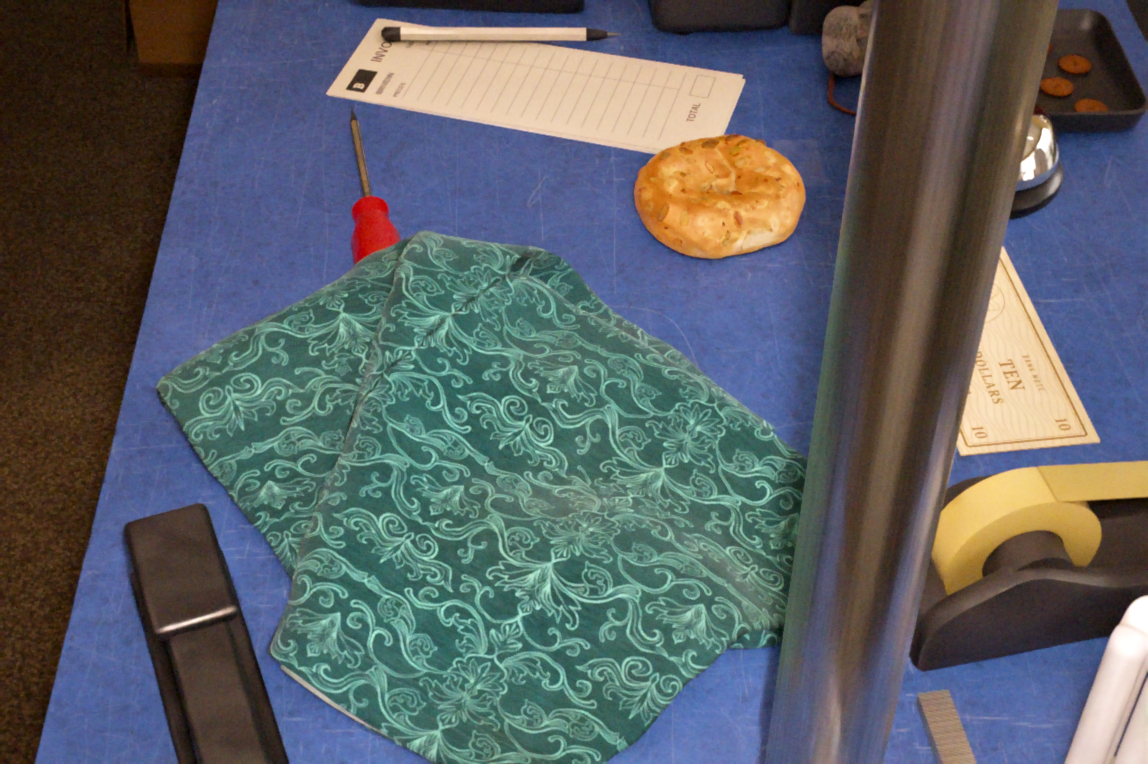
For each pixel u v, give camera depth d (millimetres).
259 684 660
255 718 613
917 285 382
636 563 674
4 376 2129
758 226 854
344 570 678
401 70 986
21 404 2093
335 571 678
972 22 334
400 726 649
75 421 2071
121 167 2451
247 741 605
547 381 745
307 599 673
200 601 639
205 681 621
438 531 698
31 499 1977
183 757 636
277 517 722
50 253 2308
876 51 354
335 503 700
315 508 708
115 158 2467
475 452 729
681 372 757
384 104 963
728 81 977
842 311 403
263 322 764
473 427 733
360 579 677
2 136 2508
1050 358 806
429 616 672
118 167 2451
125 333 2188
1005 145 358
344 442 748
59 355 2158
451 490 713
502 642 667
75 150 2482
